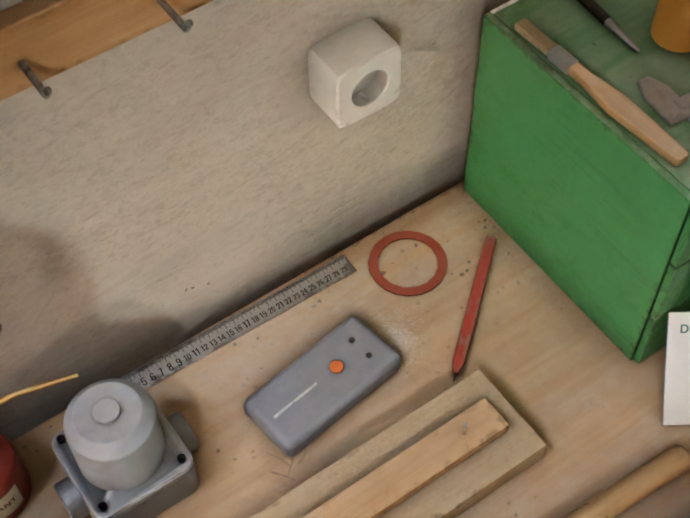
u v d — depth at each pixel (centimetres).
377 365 114.2
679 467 108.5
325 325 119.9
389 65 102.6
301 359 114.7
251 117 103.6
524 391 115.4
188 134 100.1
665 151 97.8
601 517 105.8
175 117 97.5
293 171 113.3
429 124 122.1
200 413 114.3
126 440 98.7
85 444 98.6
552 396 115.0
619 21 107.8
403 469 106.5
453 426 108.9
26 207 94.4
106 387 101.3
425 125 121.8
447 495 106.3
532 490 109.4
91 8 81.5
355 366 114.2
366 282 122.9
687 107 101.2
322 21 100.2
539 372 116.6
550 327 119.5
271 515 105.4
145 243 107.2
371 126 115.9
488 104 115.9
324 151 114.1
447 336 119.0
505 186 121.3
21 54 80.6
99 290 108.0
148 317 115.9
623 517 107.8
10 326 103.9
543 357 117.5
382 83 104.8
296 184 115.2
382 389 115.6
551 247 119.4
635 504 108.5
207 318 122.7
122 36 85.1
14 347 106.3
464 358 116.7
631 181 101.6
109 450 98.4
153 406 101.4
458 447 107.7
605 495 106.9
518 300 121.4
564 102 104.3
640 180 100.3
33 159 91.0
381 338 119.0
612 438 112.4
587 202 109.3
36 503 109.1
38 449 112.3
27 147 89.8
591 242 112.3
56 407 117.4
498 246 125.4
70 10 80.5
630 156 99.8
